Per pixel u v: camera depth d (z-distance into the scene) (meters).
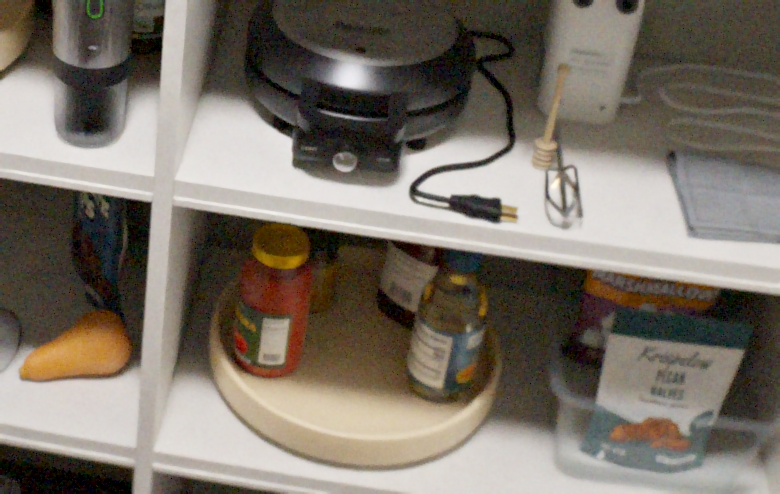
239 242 1.736
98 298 1.605
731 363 1.384
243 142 1.334
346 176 1.296
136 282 1.669
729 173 1.319
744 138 1.401
